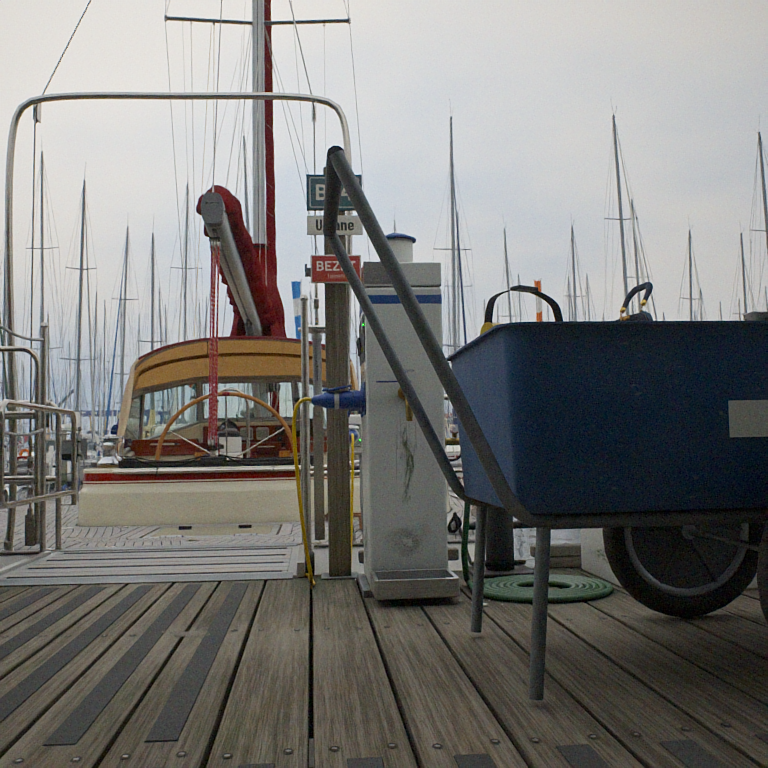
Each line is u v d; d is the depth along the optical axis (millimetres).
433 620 2039
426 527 2404
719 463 1377
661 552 1995
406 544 2396
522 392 1357
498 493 1362
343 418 2752
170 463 4876
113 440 5415
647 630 1873
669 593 1983
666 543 1997
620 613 2067
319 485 3692
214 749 1183
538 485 1353
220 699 1419
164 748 1186
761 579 1281
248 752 1169
